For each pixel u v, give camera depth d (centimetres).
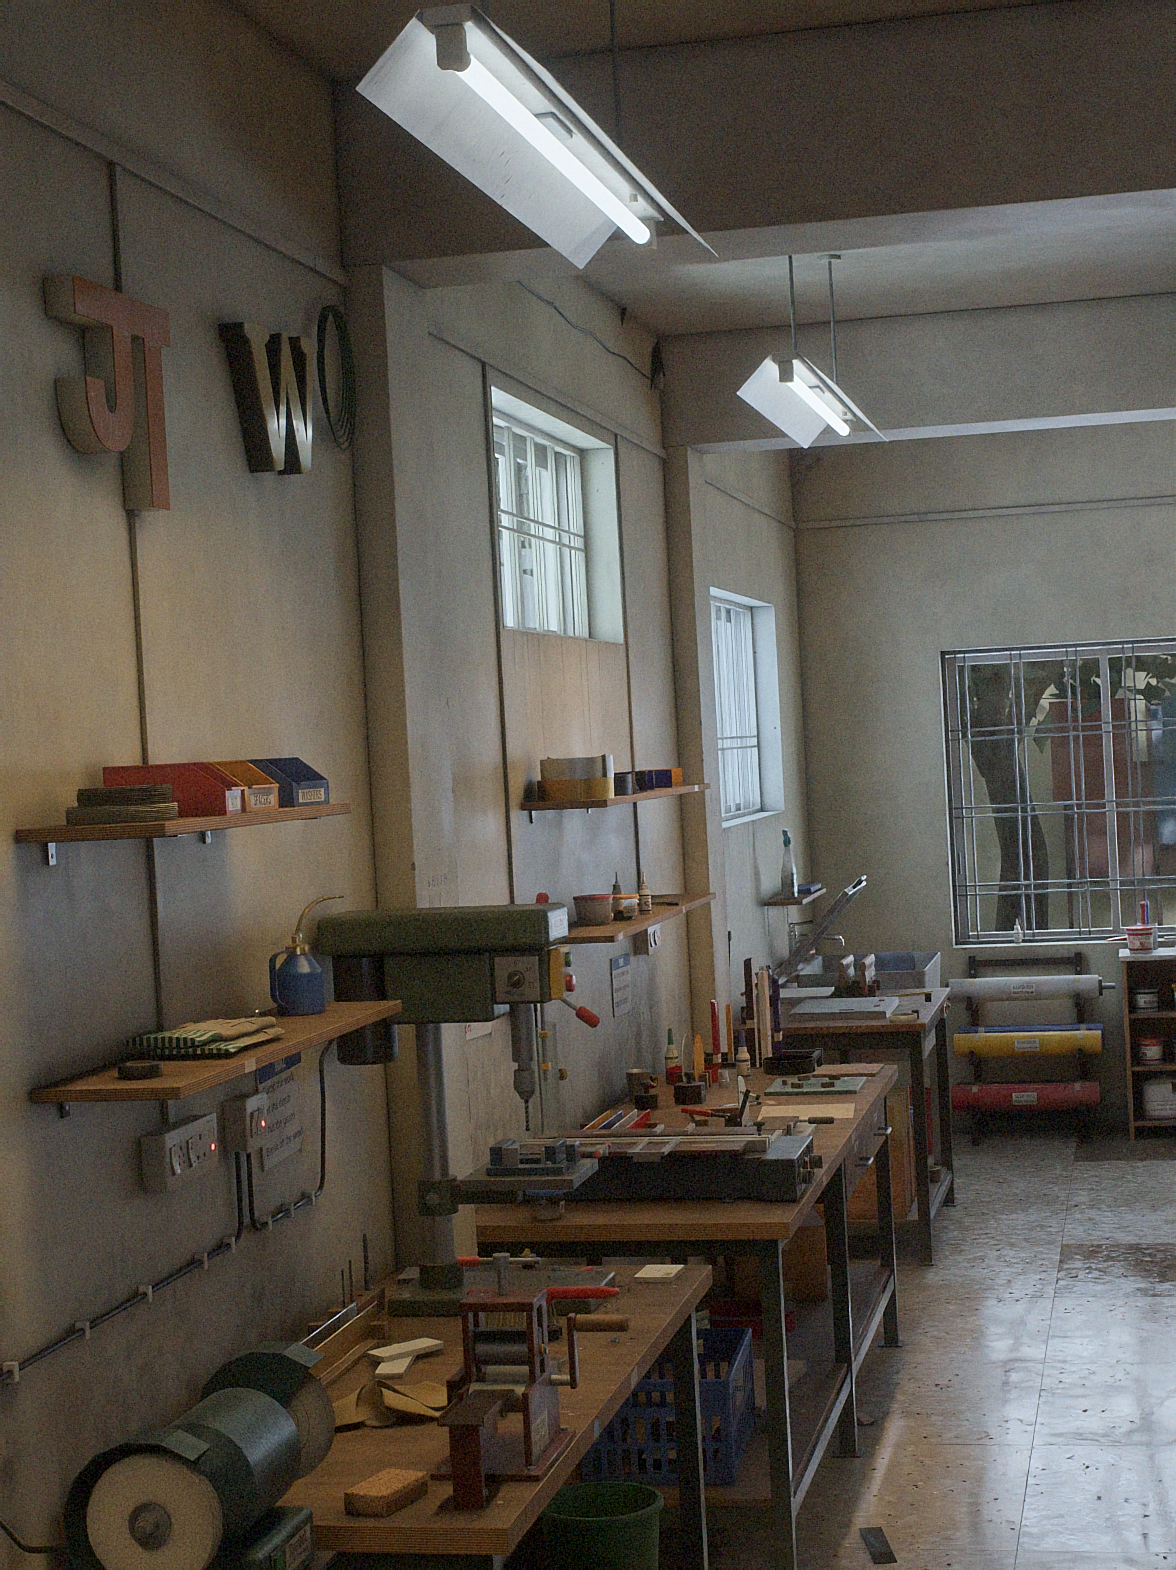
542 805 594.9
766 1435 555.3
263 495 429.1
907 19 454.8
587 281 698.0
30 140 343.2
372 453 478.4
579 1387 381.7
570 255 409.9
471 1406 330.0
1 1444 316.5
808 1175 526.5
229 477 413.2
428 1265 441.7
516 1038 438.9
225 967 401.0
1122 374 770.3
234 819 348.5
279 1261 419.1
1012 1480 589.3
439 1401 373.5
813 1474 543.8
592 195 373.9
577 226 401.9
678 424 799.6
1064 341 773.6
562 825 638.2
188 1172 371.3
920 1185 830.2
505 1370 349.2
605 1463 523.5
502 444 676.5
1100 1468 595.1
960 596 1089.7
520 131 332.9
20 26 341.7
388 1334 415.9
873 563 1097.1
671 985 772.9
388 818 480.0
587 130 358.7
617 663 715.3
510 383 605.9
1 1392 317.2
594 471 723.8
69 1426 336.3
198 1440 273.1
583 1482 523.9
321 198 468.1
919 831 1096.6
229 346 413.7
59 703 344.0
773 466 1050.2
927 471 1090.9
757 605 1022.2
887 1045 831.2
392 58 300.7
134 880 366.6
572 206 392.7
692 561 800.1
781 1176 522.5
